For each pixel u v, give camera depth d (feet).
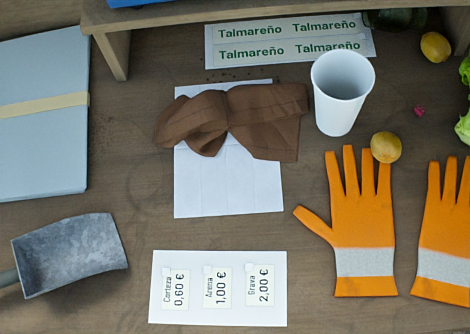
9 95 2.928
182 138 2.696
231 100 2.713
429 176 2.516
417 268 2.360
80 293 2.460
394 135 2.509
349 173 2.563
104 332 2.372
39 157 2.737
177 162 2.695
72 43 3.035
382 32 2.915
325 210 2.520
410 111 2.694
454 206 2.440
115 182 2.684
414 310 2.283
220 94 2.697
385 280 2.333
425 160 2.574
